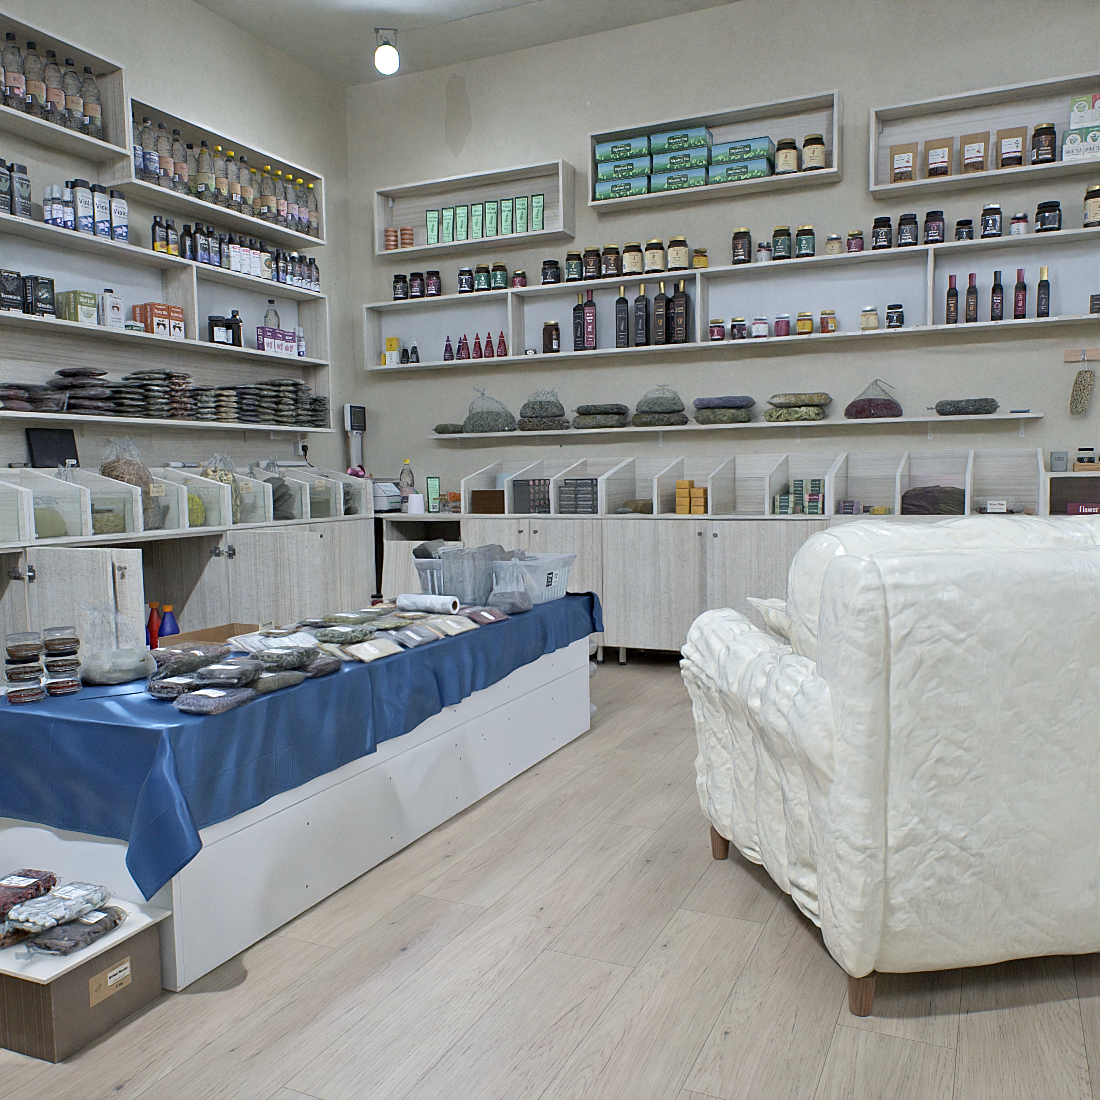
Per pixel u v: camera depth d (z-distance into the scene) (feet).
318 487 15.955
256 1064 5.249
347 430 18.499
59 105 12.341
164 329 13.953
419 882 7.561
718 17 15.601
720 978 6.058
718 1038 5.418
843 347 15.220
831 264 15.080
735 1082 5.026
